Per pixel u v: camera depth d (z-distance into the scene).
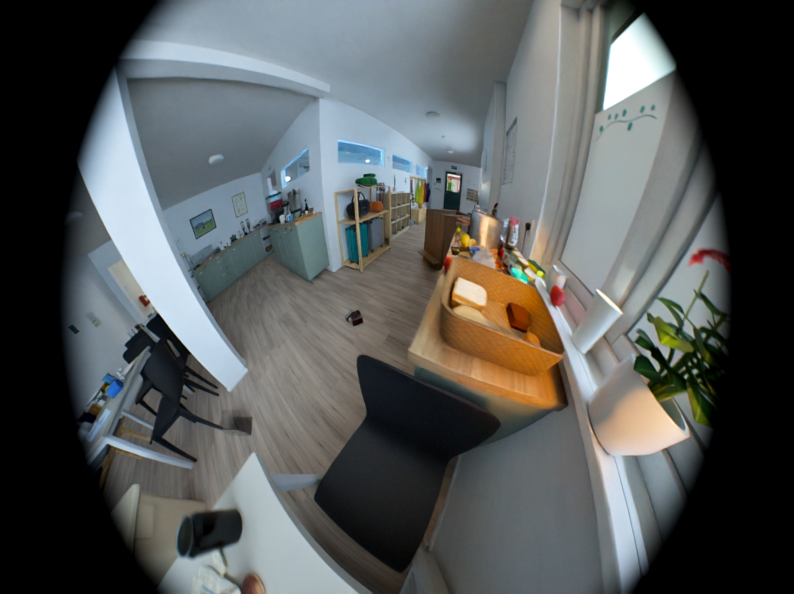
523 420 0.238
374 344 1.339
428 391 0.289
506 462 0.242
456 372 0.264
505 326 0.330
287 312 1.593
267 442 0.521
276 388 0.869
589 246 0.169
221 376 0.571
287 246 1.962
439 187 6.301
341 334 1.407
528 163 0.448
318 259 2.035
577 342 0.151
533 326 0.296
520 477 0.154
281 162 1.741
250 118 0.562
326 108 1.035
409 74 0.743
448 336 0.290
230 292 1.942
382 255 2.752
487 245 0.751
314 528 0.237
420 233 3.868
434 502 0.251
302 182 1.734
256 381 0.843
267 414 0.676
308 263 1.871
